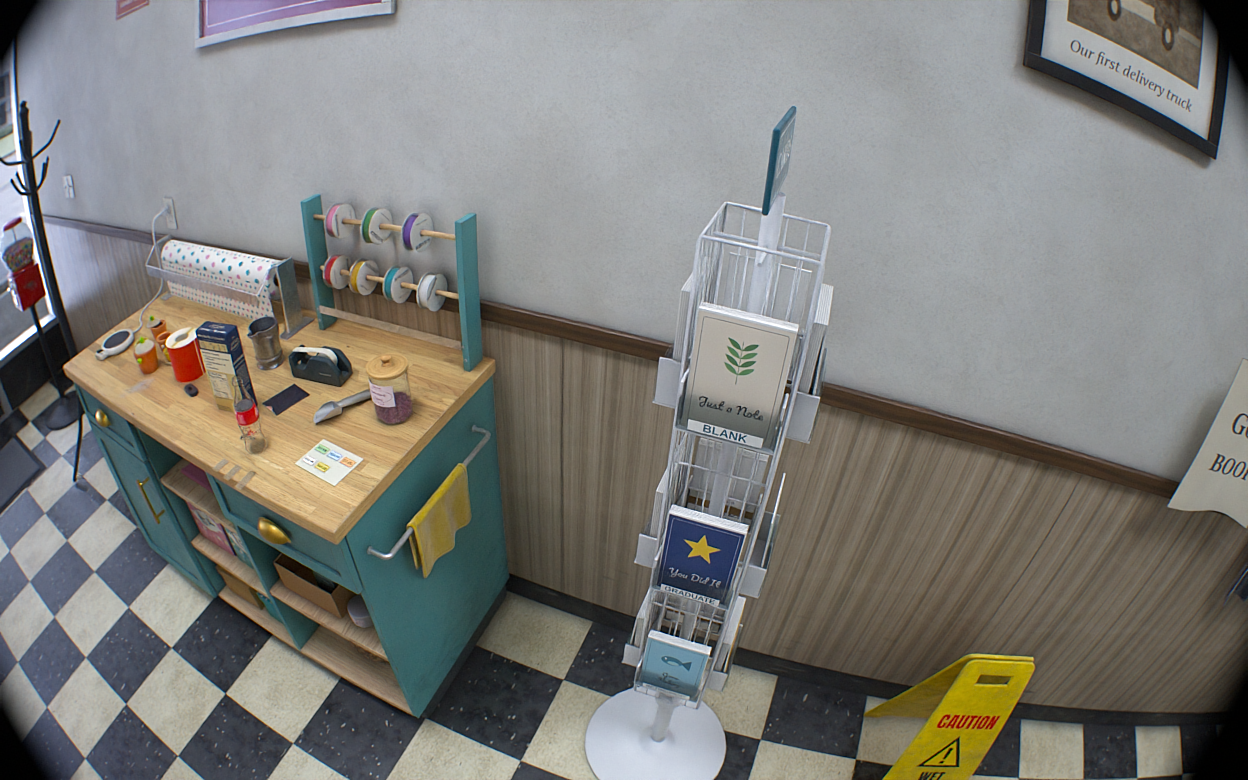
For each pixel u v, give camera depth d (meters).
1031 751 1.459
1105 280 0.913
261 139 1.435
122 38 1.416
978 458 1.204
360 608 1.412
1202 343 0.855
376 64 1.217
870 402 1.224
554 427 1.573
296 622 1.591
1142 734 1.378
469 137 1.245
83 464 2.217
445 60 1.165
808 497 1.415
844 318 1.173
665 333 1.332
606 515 1.672
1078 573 1.237
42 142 1.934
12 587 1.537
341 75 1.258
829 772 1.512
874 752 1.555
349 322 1.623
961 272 1.036
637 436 1.496
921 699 1.455
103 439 1.493
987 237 0.983
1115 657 1.313
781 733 1.634
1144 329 0.914
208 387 1.345
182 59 1.381
